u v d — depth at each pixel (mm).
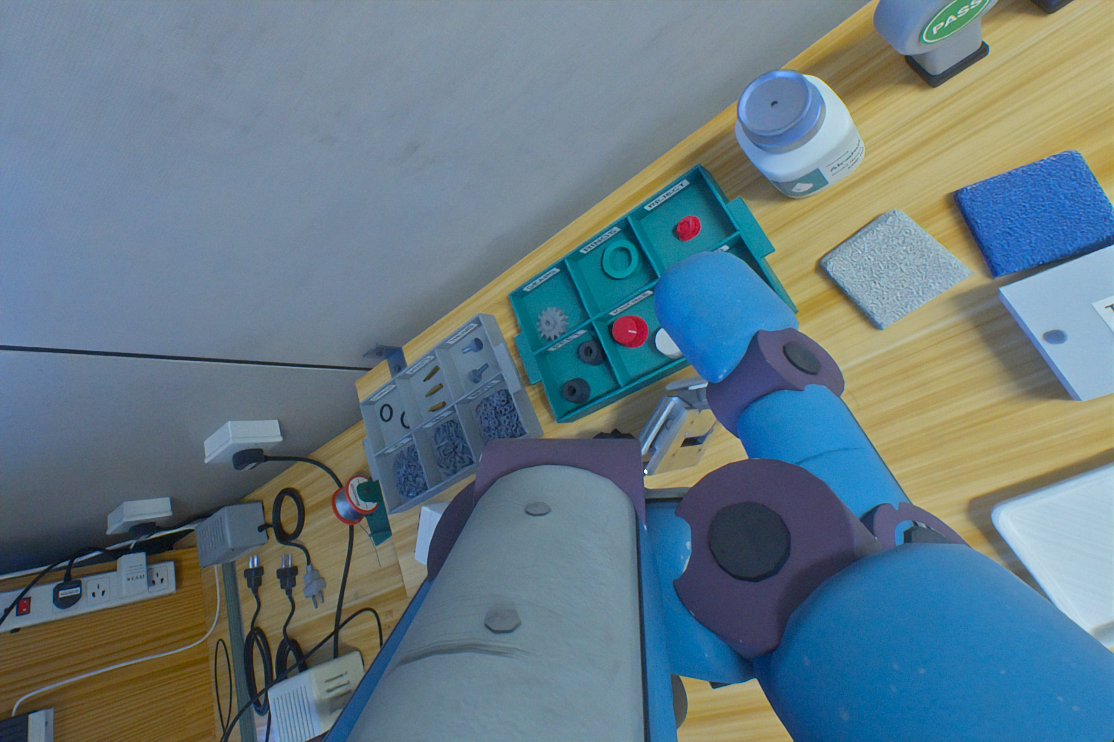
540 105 451
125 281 483
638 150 545
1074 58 336
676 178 495
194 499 1114
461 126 445
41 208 389
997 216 341
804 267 417
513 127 464
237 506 1000
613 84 455
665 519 56
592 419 513
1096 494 302
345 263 561
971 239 356
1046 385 323
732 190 461
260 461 840
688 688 424
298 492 976
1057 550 308
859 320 389
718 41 448
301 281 564
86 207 400
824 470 84
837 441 86
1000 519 322
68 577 965
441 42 372
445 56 382
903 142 387
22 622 908
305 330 654
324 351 716
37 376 568
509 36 384
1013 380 333
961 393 347
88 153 363
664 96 487
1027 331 319
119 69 321
